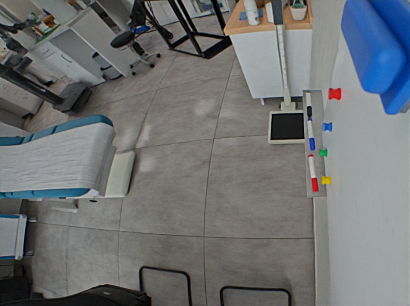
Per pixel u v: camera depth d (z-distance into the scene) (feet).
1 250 2.573
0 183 1.990
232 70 5.004
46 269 3.520
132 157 4.154
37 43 2.430
